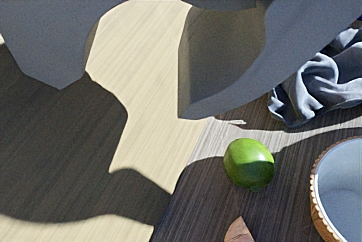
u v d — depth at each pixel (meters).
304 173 0.268
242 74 0.069
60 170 0.153
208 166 0.319
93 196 0.185
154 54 0.215
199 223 0.278
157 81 0.228
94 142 0.174
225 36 0.086
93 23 0.052
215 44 0.093
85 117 0.162
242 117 0.347
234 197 0.281
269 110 0.308
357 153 0.184
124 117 0.197
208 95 0.086
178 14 0.235
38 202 0.145
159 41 0.217
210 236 0.265
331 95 0.282
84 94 0.157
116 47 0.173
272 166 0.246
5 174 0.124
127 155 0.211
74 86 0.149
